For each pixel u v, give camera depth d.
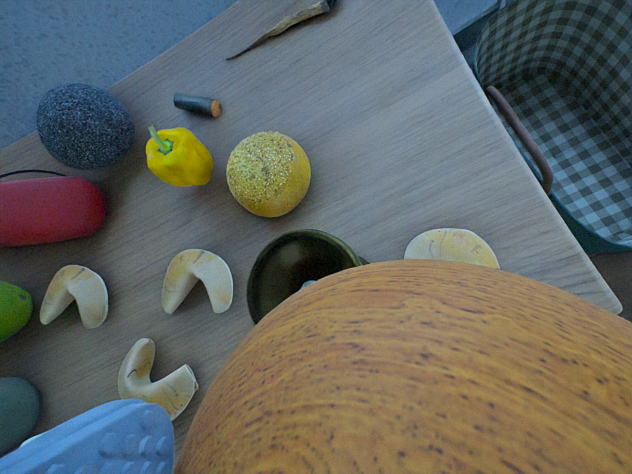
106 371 0.373
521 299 0.067
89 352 0.382
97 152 0.362
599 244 0.570
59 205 0.367
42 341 0.399
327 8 0.345
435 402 0.053
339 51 0.345
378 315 0.066
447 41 0.317
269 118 0.358
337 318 0.070
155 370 0.358
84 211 0.369
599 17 0.635
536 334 0.060
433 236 0.283
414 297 0.068
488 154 0.296
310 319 0.073
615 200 0.718
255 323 0.217
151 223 0.382
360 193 0.322
